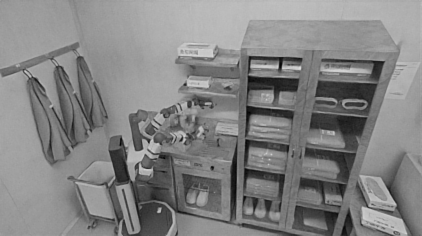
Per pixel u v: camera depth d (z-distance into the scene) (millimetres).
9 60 1936
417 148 2240
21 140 2079
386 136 2255
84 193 2406
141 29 2373
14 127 2015
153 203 2581
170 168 2431
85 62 2532
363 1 1842
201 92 2219
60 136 2205
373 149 2342
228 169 2255
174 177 2529
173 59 2431
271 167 2169
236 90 2222
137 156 1927
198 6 2144
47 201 2383
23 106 2065
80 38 2565
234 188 2677
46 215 2393
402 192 2223
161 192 2623
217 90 2236
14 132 2020
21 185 2127
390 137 2251
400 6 1811
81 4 2412
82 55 2619
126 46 2497
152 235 2278
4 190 2012
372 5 1841
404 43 1903
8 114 1964
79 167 2731
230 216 2564
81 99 2662
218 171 2297
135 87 2699
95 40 2555
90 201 2445
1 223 2042
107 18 2410
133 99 2782
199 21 2199
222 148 2330
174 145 2329
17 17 1970
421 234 2007
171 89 2595
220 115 2589
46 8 2184
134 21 2354
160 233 2292
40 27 2144
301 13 1973
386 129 2226
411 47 1905
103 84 2789
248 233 2535
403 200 2205
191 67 2325
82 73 2493
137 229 2266
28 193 2194
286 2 1964
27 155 2142
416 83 2006
